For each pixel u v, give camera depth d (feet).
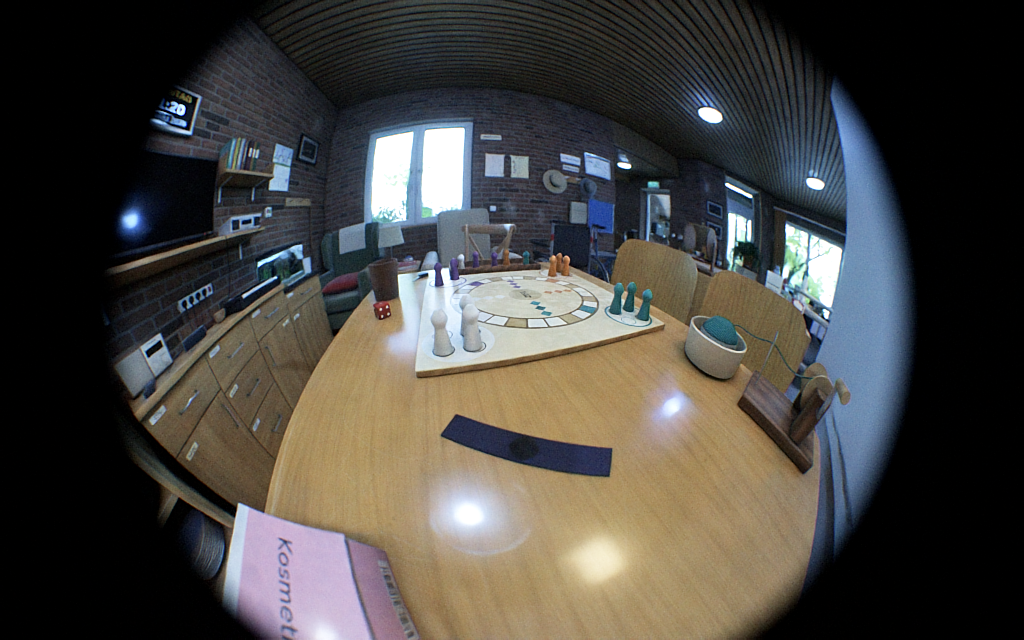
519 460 0.511
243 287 1.723
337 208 5.623
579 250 6.531
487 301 1.493
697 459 0.375
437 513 0.343
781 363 0.591
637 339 1.101
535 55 2.703
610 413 0.656
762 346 0.875
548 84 4.628
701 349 0.756
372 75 2.207
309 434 0.439
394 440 0.539
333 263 5.843
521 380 0.842
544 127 6.518
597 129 6.921
